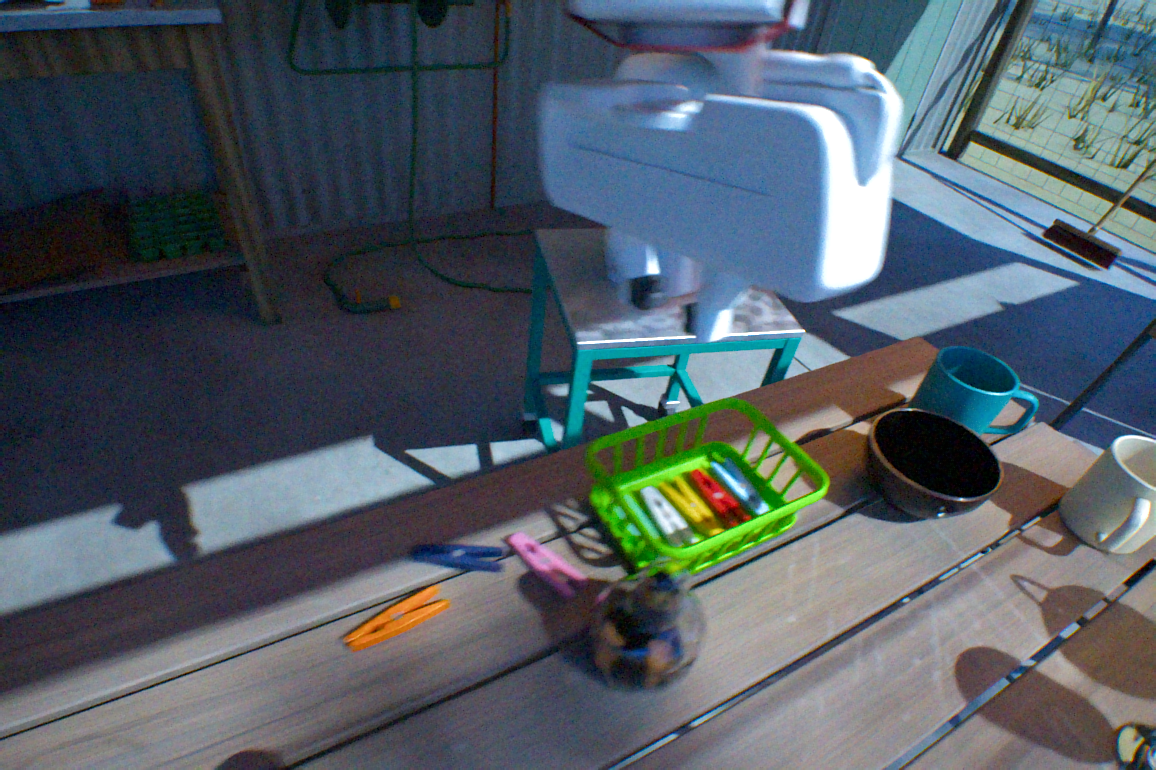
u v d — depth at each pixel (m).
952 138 4.144
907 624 0.519
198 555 1.265
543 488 0.592
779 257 0.247
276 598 0.480
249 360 1.729
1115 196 3.122
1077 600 0.552
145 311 1.845
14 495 1.318
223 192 1.992
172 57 1.332
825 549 0.570
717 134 0.255
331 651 0.454
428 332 1.908
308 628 0.475
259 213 2.174
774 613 0.515
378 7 1.940
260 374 1.691
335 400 1.647
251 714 0.414
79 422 1.494
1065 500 0.626
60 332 1.734
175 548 1.270
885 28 2.963
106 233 1.758
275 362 1.734
